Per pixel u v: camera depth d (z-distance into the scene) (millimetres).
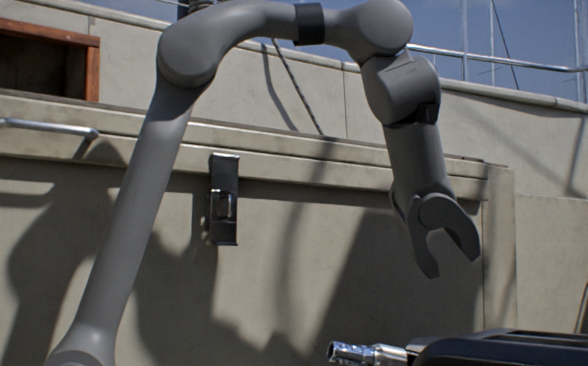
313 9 717
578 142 2036
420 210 768
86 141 742
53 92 1446
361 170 958
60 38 1262
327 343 918
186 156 808
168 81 698
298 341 893
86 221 751
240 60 1494
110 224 653
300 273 905
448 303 1054
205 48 669
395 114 723
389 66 726
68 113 734
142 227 655
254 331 857
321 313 918
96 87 1282
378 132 1673
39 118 716
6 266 701
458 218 780
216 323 828
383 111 731
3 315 694
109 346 636
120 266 642
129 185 656
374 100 739
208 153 825
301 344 895
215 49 674
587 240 1692
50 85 1444
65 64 1464
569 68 2393
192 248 820
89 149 743
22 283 708
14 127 670
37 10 1258
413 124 734
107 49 1321
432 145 751
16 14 1234
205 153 822
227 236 823
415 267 1023
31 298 711
